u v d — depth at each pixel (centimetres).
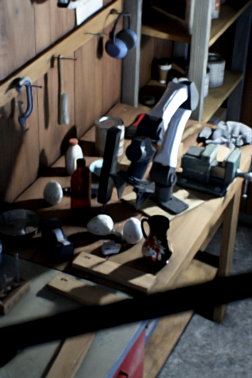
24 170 291.6
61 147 315.0
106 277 253.8
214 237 432.9
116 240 270.9
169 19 351.4
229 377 349.9
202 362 356.6
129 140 326.9
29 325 21.7
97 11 314.7
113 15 324.0
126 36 326.7
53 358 225.3
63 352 224.6
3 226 273.8
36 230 269.1
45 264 259.4
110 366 223.3
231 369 353.8
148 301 21.4
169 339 324.2
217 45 400.1
